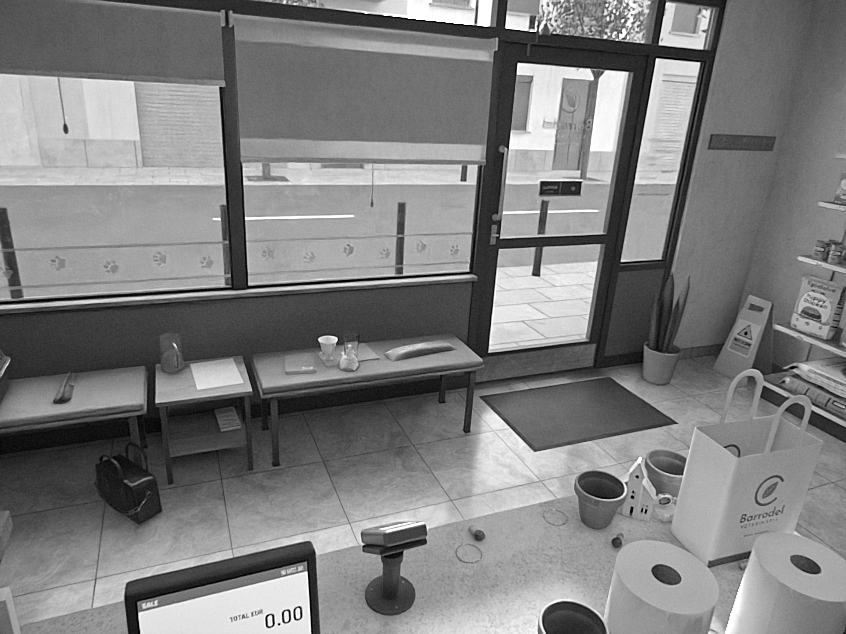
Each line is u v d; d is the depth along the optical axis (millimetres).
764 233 4436
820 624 933
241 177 3001
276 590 711
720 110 3952
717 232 4324
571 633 1027
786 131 4212
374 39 2939
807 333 3786
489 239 3660
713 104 3913
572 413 3719
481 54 3169
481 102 3253
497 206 3602
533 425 3556
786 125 4208
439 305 3690
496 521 1352
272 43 2772
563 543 1298
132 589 654
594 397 3937
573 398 3907
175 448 2869
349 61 2927
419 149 3208
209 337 3212
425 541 1049
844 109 3841
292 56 2823
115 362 3070
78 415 2574
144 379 2880
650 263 4216
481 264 3689
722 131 4020
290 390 2926
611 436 3498
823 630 936
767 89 4043
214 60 2699
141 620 656
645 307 4361
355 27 2892
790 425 1299
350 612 1095
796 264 4227
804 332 3804
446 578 1185
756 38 3862
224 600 689
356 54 2928
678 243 4231
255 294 3161
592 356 4322
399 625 1075
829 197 3976
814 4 3947
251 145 2881
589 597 1161
